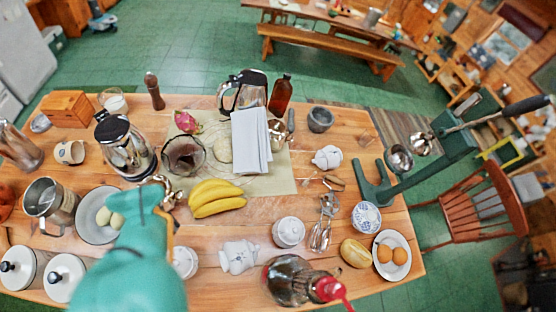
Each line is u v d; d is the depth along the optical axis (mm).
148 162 581
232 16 3363
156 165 644
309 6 2365
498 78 2573
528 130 1947
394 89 3083
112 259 161
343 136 908
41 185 417
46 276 279
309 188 726
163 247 212
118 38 2438
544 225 1748
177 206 595
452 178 2227
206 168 686
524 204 1435
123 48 2320
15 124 1378
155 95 712
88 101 650
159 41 2529
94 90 1829
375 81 3058
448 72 3669
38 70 1569
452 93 3272
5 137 377
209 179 633
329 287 263
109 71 2034
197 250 539
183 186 634
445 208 1400
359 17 2644
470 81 2767
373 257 602
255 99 685
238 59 2576
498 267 1550
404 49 4568
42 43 1541
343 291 252
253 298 496
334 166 730
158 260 146
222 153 696
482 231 1849
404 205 767
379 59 2680
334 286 255
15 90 1314
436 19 3743
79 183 547
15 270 254
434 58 4002
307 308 503
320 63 2952
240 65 2506
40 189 418
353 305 1251
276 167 746
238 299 487
